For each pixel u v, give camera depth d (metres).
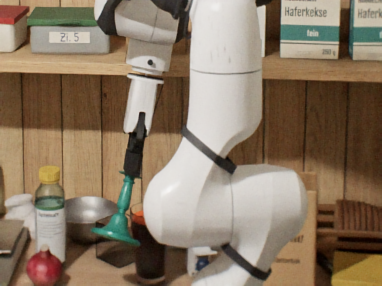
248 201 1.672
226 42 1.636
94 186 2.663
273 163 2.606
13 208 2.578
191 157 1.669
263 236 1.681
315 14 2.360
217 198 1.665
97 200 2.620
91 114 2.629
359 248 2.437
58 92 2.627
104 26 2.097
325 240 2.524
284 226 1.687
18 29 2.463
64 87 2.623
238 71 1.642
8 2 2.597
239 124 1.652
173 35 2.107
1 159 2.674
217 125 1.652
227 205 1.667
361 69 2.298
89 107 2.626
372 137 2.569
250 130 1.666
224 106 1.646
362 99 2.554
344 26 2.526
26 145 2.661
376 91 2.547
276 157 2.602
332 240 2.524
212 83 1.647
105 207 2.608
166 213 1.663
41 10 2.487
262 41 2.387
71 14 2.447
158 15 2.091
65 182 2.669
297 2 2.360
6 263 2.343
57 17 2.418
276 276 2.159
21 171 2.675
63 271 2.393
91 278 2.360
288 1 2.363
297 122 2.581
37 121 2.646
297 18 2.367
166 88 2.598
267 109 2.582
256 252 1.686
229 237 1.683
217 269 1.730
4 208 2.698
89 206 2.623
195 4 1.682
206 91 1.654
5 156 2.672
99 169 2.653
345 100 2.559
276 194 1.681
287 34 2.377
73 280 2.351
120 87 2.609
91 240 2.521
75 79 2.616
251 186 1.681
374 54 2.363
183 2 1.702
